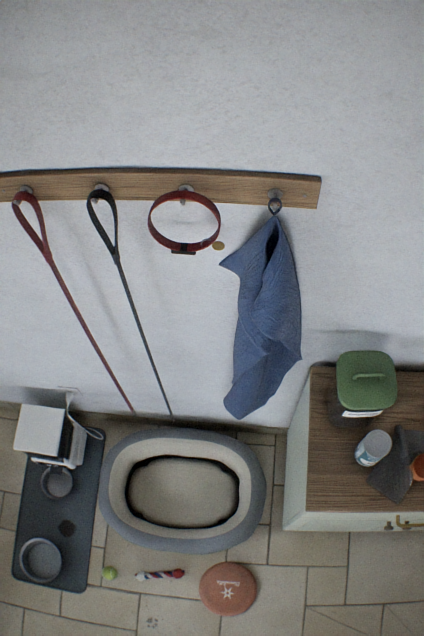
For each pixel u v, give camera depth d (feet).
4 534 6.424
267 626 5.851
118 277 3.730
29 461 6.928
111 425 7.191
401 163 2.437
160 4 1.730
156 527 6.193
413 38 1.736
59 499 6.677
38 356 5.311
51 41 1.894
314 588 6.073
